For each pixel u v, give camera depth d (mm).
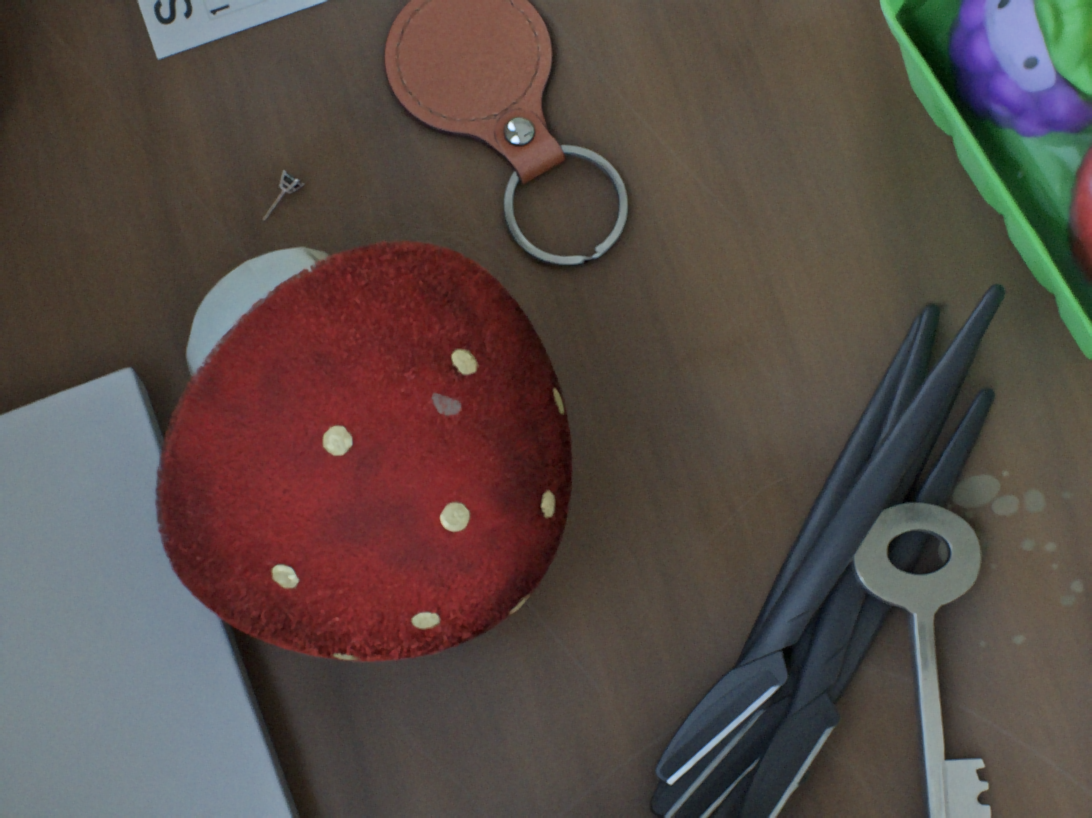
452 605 456
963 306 549
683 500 538
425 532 449
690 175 559
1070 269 520
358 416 449
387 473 447
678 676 527
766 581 532
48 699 510
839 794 519
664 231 555
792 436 541
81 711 510
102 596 516
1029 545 533
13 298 552
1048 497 537
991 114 525
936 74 535
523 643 529
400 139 562
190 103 565
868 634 521
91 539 520
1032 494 536
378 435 448
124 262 554
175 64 568
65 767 506
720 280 552
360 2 572
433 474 449
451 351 459
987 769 520
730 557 534
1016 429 541
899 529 521
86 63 568
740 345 547
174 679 511
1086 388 544
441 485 449
